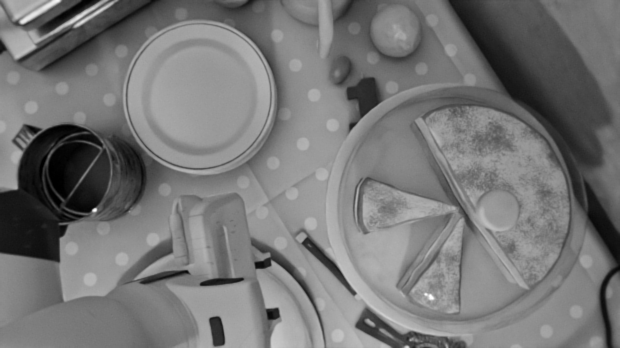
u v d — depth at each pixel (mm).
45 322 347
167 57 698
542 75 712
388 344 733
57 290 433
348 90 739
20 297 400
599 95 625
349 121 751
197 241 500
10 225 400
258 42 756
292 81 753
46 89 753
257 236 743
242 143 685
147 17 758
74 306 372
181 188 746
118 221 744
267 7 758
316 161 748
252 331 420
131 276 740
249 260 551
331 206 637
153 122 693
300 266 741
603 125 650
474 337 736
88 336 351
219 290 425
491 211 475
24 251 406
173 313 415
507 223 475
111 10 704
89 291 739
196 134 695
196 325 426
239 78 698
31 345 328
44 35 674
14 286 398
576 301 738
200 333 426
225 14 758
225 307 424
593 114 656
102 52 755
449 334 630
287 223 743
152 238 743
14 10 622
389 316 631
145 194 746
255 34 757
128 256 741
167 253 742
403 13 690
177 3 759
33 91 753
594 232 743
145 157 748
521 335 736
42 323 346
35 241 414
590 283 739
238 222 546
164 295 423
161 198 745
